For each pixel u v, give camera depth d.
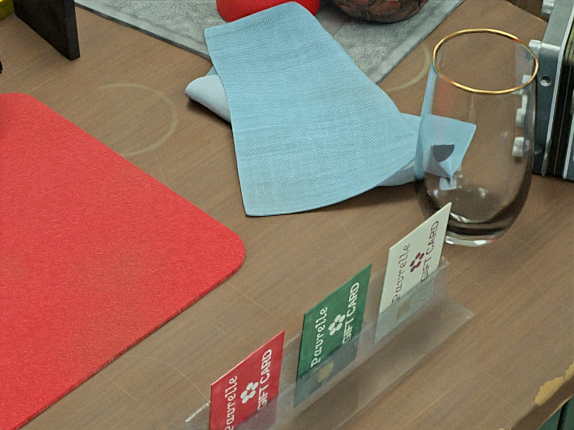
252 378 0.803
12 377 0.895
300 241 0.975
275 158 1.022
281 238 0.978
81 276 0.954
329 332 0.842
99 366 0.900
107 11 1.155
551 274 0.947
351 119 1.040
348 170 1.010
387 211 0.992
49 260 0.965
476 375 0.890
